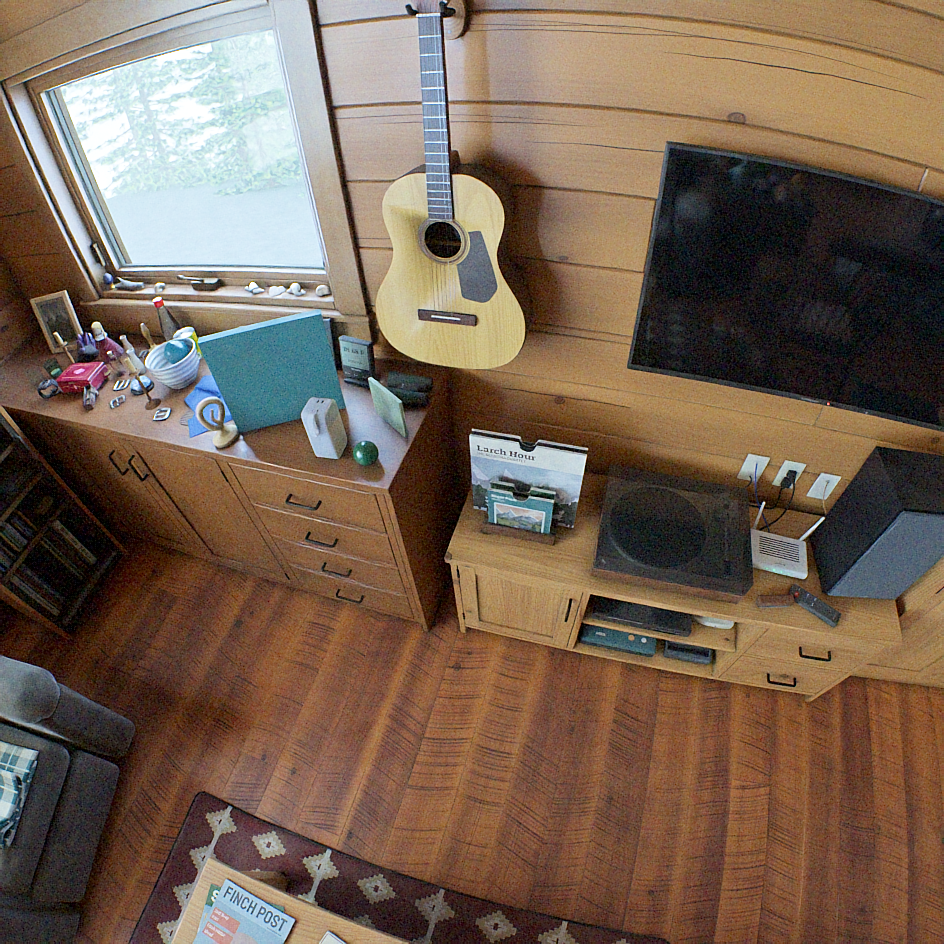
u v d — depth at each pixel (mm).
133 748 1646
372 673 1856
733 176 862
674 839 1415
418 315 1233
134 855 1389
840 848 1311
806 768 1507
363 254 1334
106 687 1804
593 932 1247
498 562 1492
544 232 1157
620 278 1189
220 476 1498
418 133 1047
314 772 1615
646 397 1435
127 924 1232
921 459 1116
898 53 639
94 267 1657
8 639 1931
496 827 1485
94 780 1363
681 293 1083
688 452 1540
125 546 2277
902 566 1167
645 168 976
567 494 1439
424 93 858
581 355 1393
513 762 1624
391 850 1445
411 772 1615
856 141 786
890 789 1405
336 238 1294
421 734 1701
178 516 1851
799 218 875
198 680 1837
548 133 978
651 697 1741
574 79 879
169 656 1903
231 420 1447
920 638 1395
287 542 1708
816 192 826
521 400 1582
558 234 1150
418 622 1989
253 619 2015
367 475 1283
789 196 851
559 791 1551
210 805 1520
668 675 1790
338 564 1717
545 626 1729
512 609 1697
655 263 1050
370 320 1465
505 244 1129
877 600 1315
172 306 1628
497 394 1591
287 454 1346
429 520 1688
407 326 1276
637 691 1761
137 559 2226
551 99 922
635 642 1734
